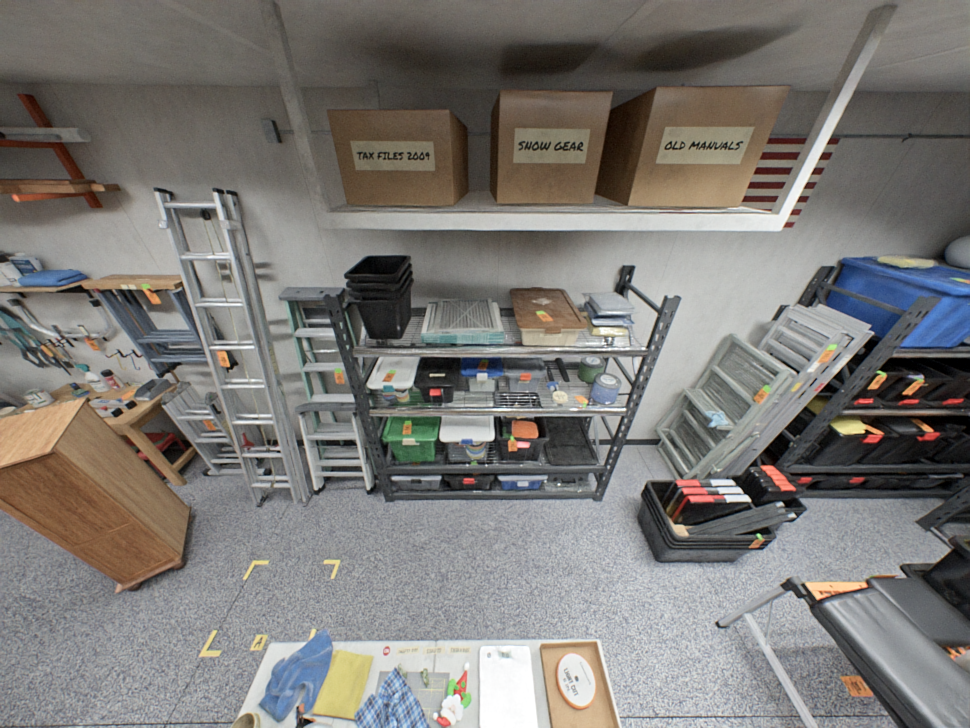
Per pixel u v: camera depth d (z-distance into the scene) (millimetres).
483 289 2243
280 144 1747
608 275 2192
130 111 1661
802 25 858
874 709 1674
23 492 1547
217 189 1769
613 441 2281
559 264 2144
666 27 874
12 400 2475
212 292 2239
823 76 1361
